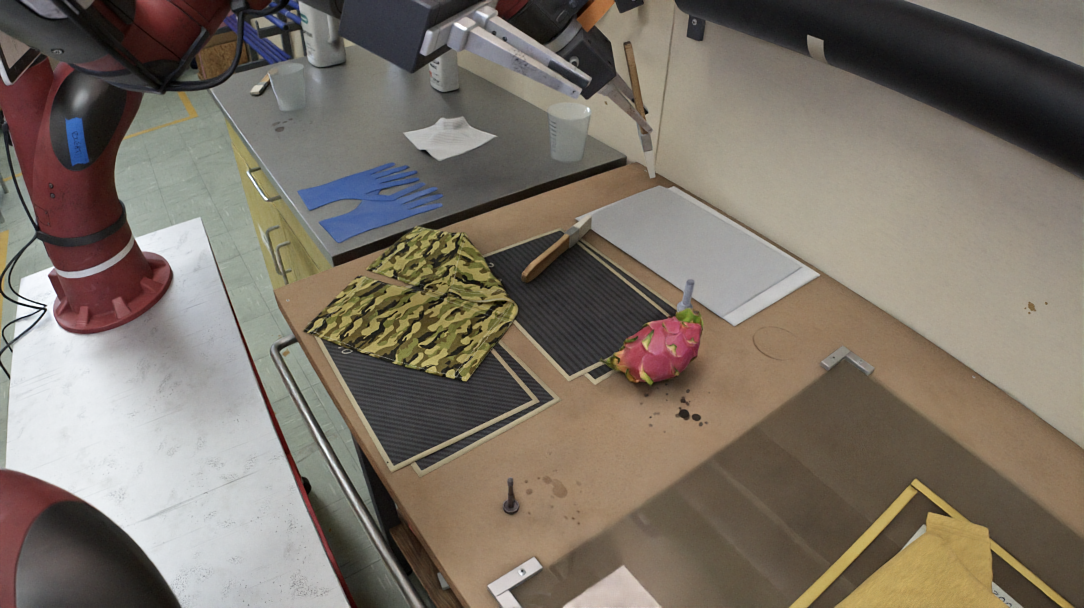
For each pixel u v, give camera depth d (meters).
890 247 0.872
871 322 0.887
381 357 0.817
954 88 0.581
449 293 0.918
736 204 1.100
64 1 0.270
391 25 0.388
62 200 0.747
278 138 1.348
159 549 0.602
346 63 1.743
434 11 0.378
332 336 0.846
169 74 0.418
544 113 1.446
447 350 0.829
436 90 1.560
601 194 1.156
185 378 0.796
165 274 0.957
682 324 0.735
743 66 0.969
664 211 1.107
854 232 0.916
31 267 2.491
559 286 0.940
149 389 0.778
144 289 0.919
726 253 1.010
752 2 0.746
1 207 2.929
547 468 0.691
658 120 1.180
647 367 0.751
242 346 0.846
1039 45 0.592
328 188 1.165
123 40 0.344
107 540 0.245
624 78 1.211
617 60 1.207
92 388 0.775
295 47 3.061
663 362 0.744
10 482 0.244
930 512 0.625
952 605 0.531
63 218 0.764
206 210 2.837
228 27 3.637
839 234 0.941
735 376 0.802
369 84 1.601
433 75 1.543
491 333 0.856
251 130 1.387
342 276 0.956
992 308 0.764
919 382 0.792
